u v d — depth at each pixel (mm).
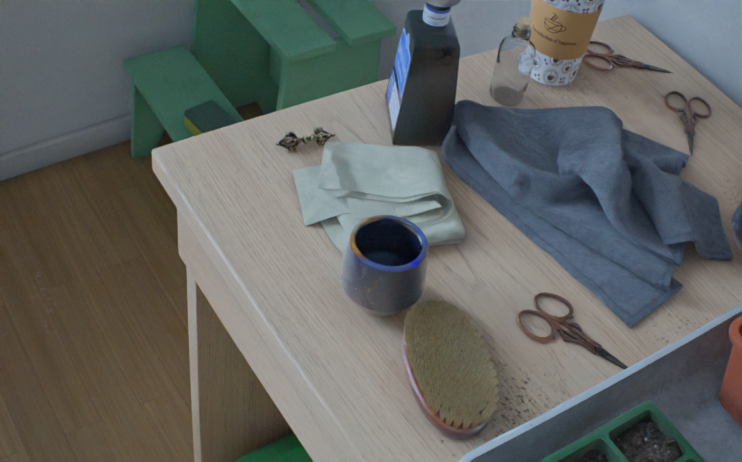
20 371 1660
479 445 779
